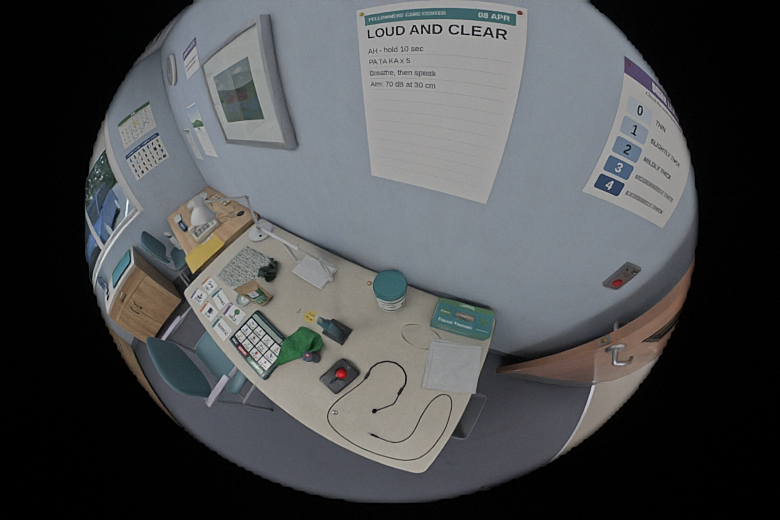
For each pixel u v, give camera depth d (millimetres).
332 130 488
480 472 412
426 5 200
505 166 354
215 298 780
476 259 577
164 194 1240
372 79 345
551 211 361
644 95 105
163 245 1231
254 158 782
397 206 579
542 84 221
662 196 171
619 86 137
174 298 1219
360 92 379
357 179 576
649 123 129
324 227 896
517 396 870
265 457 459
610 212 279
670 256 190
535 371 729
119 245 788
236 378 679
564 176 301
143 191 1010
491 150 345
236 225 1191
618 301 379
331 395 520
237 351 603
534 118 267
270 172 794
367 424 441
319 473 453
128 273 736
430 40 249
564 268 432
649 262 254
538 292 543
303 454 585
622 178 226
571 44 145
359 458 617
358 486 377
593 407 516
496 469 393
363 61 322
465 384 535
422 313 765
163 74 691
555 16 122
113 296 503
